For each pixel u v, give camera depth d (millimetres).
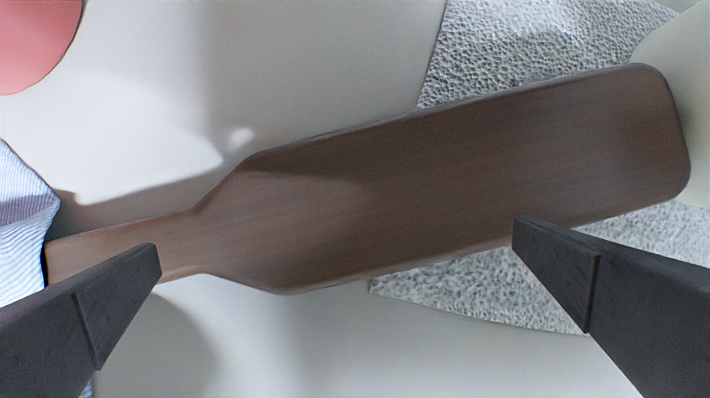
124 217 157
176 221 128
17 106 163
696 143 116
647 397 53
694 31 111
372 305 152
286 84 159
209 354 153
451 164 120
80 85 162
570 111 117
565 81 118
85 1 165
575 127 117
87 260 130
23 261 126
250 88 159
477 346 150
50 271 132
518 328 150
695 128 114
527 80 155
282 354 152
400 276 151
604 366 147
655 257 58
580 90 117
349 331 152
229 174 128
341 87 158
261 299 153
